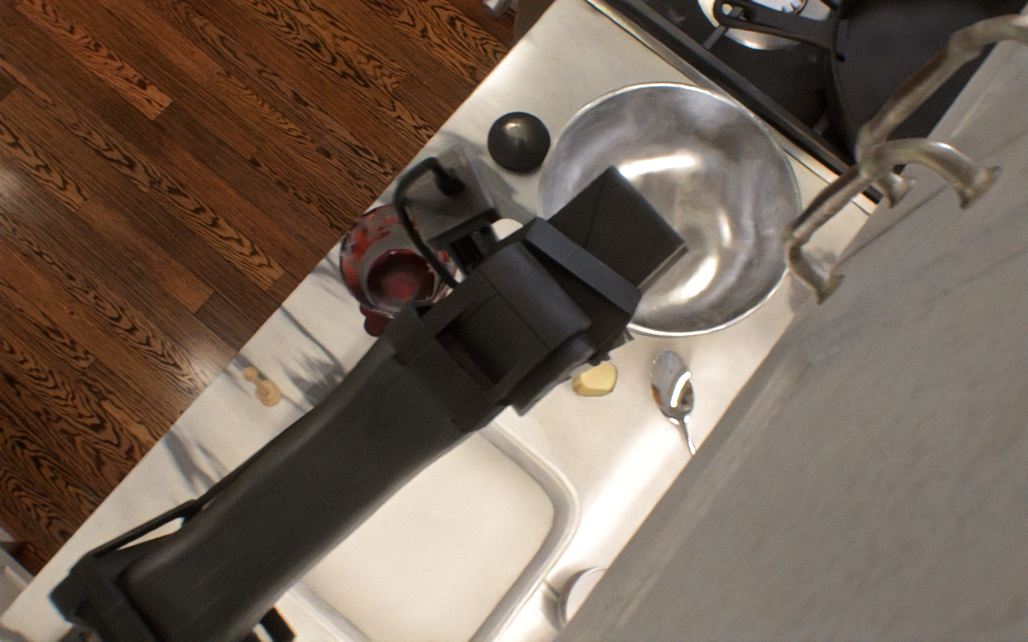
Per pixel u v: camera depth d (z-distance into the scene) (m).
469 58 2.030
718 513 0.383
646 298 0.974
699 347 0.969
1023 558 0.163
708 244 0.992
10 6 1.991
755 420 0.425
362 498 0.455
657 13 1.086
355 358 0.944
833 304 0.428
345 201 1.940
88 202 1.905
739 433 0.425
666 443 0.944
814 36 0.973
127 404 1.820
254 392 0.930
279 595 0.472
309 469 0.457
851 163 1.004
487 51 2.036
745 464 0.402
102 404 1.817
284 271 1.898
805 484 0.305
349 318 0.953
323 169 1.952
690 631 0.304
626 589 0.406
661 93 0.940
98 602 0.455
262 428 0.922
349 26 2.029
